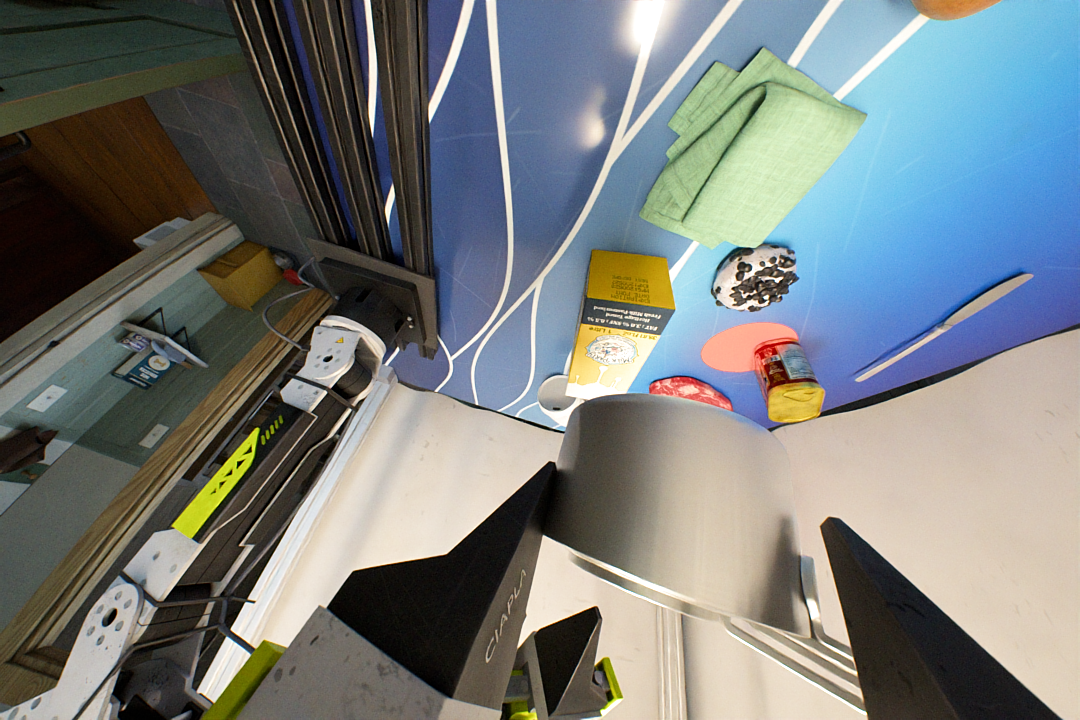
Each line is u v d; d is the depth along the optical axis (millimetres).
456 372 655
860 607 53
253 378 1541
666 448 74
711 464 70
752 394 479
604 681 168
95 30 534
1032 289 235
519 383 632
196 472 1422
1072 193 175
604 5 168
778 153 196
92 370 1138
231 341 1595
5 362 886
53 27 513
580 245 317
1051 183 175
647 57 184
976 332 287
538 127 233
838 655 59
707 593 55
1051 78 139
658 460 73
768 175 209
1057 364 256
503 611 61
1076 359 246
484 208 305
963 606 280
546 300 401
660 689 545
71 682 153
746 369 429
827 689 57
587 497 77
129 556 1503
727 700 473
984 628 261
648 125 216
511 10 178
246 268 1597
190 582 210
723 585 56
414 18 176
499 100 222
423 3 178
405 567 64
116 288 1156
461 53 202
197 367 1465
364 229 331
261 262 1682
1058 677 210
